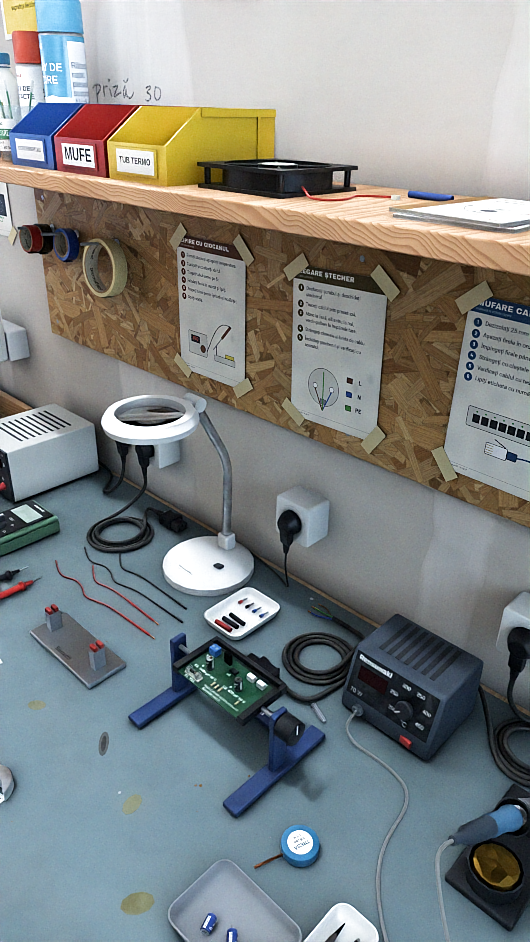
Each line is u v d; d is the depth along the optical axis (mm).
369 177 805
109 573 1122
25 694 891
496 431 773
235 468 1160
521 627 809
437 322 782
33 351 1523
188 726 851
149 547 1190
